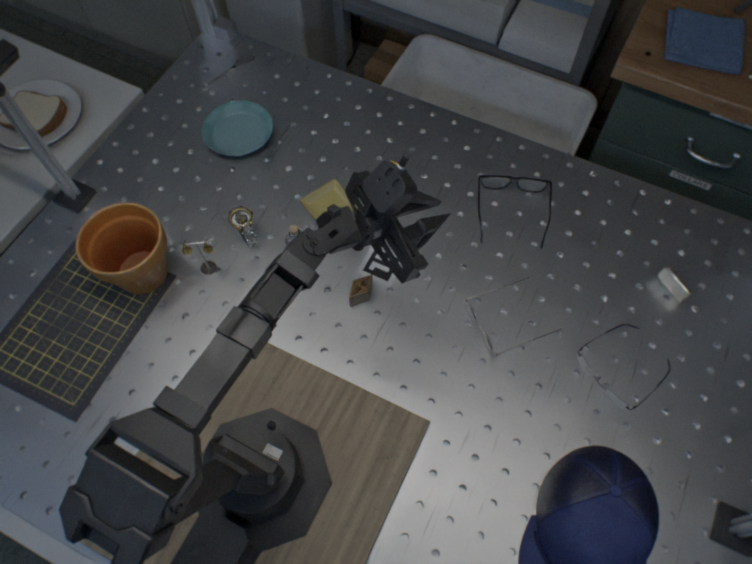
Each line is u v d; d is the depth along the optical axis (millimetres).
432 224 795
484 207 1248
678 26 1313
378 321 1133
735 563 946
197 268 1184
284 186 1272
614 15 1914
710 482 1001
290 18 2045
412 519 976
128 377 1084
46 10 2578
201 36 1474
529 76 1635
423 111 1365
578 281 1170
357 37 2572
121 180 1280
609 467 907
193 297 1155
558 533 888
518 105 1724
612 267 1184
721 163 1355
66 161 1365
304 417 1038
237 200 1256
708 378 1082
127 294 1156
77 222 1232
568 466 928
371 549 945
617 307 1145
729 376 1084
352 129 1342
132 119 1355
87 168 1294
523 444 1030
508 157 1306
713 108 1259
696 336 1119
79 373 1085
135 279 1059
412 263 748
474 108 1806
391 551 955
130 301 1149
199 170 1291
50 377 1081
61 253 1199
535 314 1139
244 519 956
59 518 977
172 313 1140
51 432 1040
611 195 1261
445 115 1360
